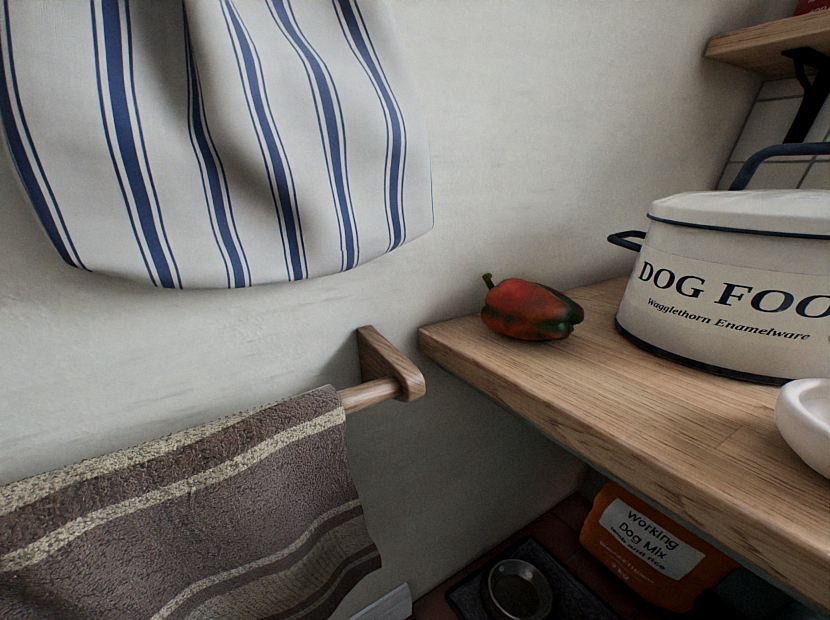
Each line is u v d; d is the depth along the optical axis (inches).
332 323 13.66
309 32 7.23
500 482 29.86
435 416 20.25
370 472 19.56
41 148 5.91
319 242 9.48
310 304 12.79
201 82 6.28
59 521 7.95
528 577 33.77
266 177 7.63
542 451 31.49
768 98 21.28
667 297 12.48
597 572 34.88
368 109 7.82
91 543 8.66
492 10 11.22
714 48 16.87
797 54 16.53
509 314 13.59
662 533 30.04
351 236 9.79
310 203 8.49
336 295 13.17
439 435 21.43
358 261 10.77
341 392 11.76
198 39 5.83
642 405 10.60
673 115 18.50
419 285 15.02
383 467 19.98
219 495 9.85
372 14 7.38
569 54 13.46
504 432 25.79
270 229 9.09
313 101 7.29
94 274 9.17
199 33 5.79
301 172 7.87
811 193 10.57
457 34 11.01
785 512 7.27
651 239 13.20
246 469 9.95
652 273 13.01
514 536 38.34
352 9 7.31
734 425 9.75
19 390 9.51
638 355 13.44
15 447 10.10
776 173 21.96
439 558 30.85
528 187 15.60
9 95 5.45
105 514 8.57
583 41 13.51
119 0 5.82
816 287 9.72
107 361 10.28
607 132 16.54
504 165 14.35
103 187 6.59
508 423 25.44
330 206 8.87
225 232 8.53
